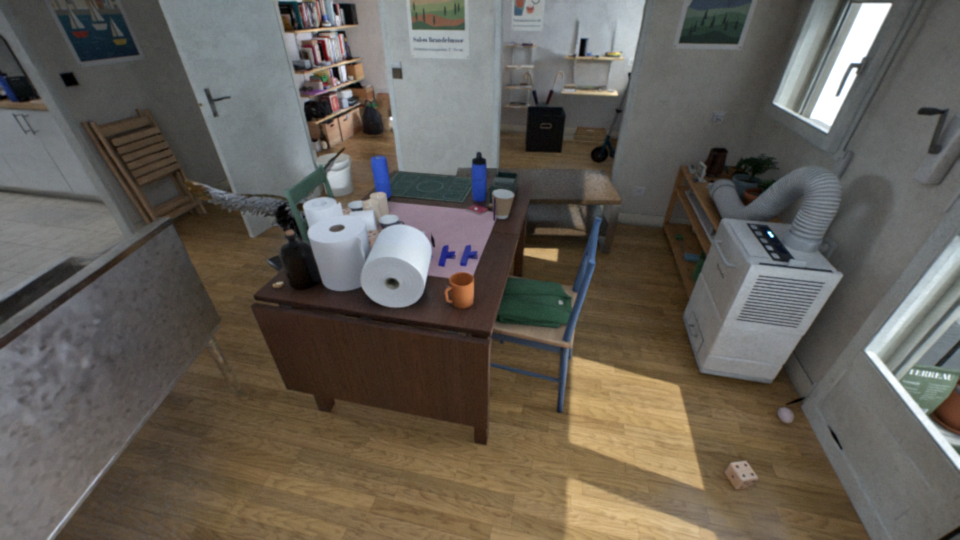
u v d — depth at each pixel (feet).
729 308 5.658
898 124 5.039
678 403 6.110
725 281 5.896
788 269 5.121
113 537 4.592
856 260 5.449
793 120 7.152
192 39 8.004
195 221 11.174
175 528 4.670
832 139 6.033
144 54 10.038
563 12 15.654
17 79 10.309
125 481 5.127
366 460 5.358
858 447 4.862
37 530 3.268
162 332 4.572
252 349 7.067
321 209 4.732
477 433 5.415
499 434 5.677
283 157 10.862
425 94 10.243
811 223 5.267
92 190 11.711
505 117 18.421
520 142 17.362
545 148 16.101
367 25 17.496
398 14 9.335
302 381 5.074
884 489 4.440
